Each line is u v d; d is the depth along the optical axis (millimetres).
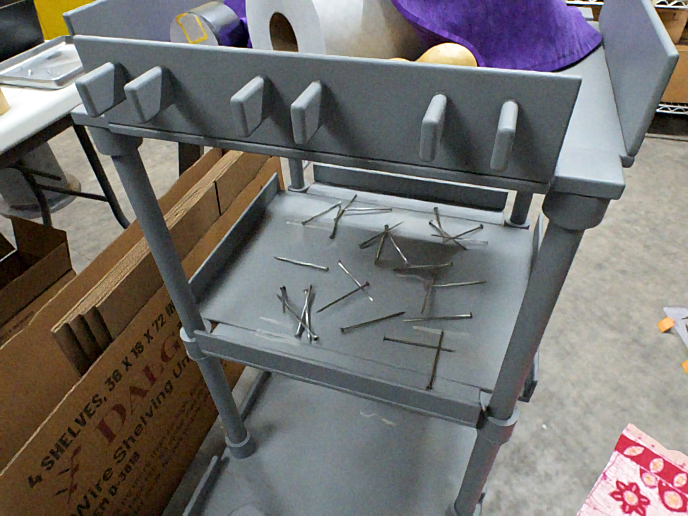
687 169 1934
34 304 1232
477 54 351
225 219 1037
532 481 1039
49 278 1244
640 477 1033
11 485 632
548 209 357
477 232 816
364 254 784
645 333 1326
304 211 880
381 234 810
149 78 343
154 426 925
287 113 353
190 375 1019
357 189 928
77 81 341
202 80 358
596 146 360
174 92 374
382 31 361
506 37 439
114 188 1986
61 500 726
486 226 827
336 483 868
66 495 734
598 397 1184
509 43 443
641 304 1406
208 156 1236
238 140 386
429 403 554
